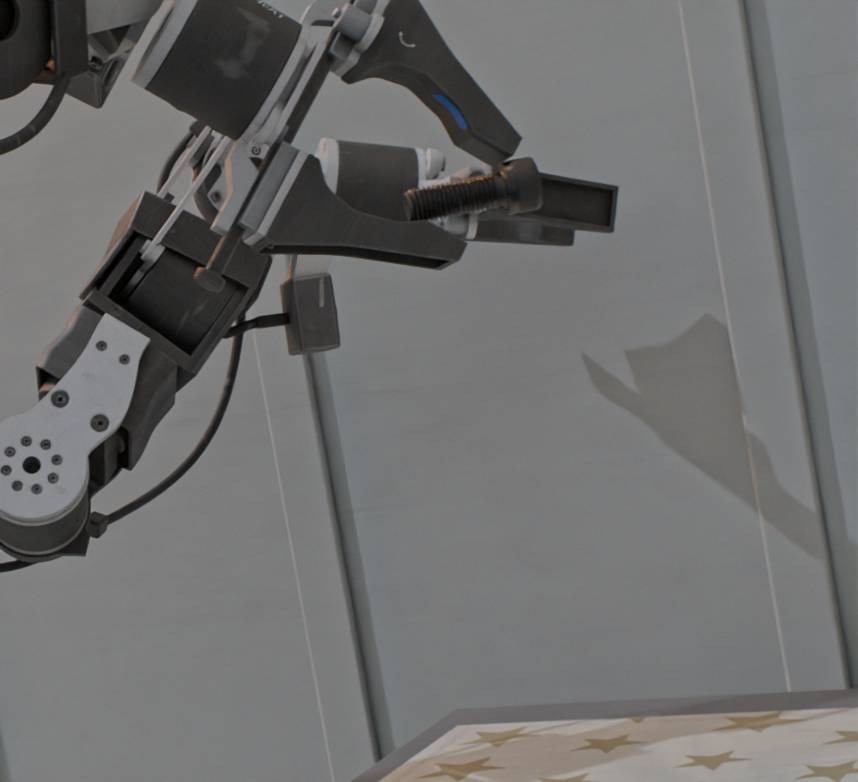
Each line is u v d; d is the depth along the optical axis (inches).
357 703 61.11
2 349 65.12
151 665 64.37
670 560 56.65
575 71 55.88
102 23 38.52
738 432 55.35
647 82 55.09
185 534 63.17
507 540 58.61
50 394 49.75
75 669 65.63
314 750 62.28
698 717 52.62
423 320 58.77
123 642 64.70
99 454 50.59
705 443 55.77
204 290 51.12
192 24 39.03
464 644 59.64
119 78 61.94
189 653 63.71
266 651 62.51
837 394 54.11
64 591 65.39
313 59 39.47
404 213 52.19
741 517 55.64
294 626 61.97
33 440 49.42
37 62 37.70
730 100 53.96
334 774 61.78
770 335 54.35
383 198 52.07
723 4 53.71
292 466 60.93
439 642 59.98
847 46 52.81
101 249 63.04
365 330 59.60
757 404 54.75
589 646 58.01
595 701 58.16
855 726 49.57
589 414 57.05
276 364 60.69
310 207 39.70
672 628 56.90
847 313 53.71
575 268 56.64
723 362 55.26
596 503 57.32
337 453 60.54
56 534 50.36
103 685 65.25
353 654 60.94
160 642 64.11
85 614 65.17
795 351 54.23
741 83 53.78
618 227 55.97
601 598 57.65
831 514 54.61
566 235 54.80
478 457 58.64
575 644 58.18
